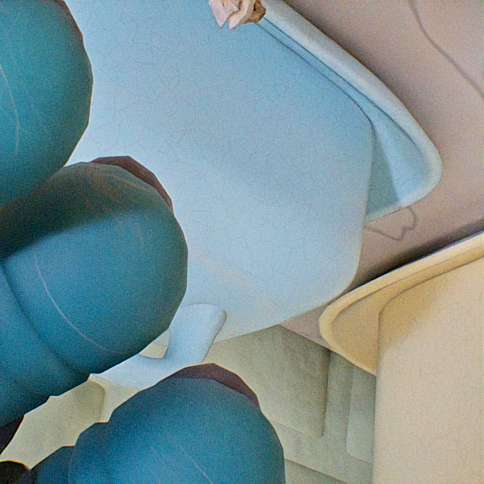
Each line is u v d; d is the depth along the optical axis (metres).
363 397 0.509
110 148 0.259
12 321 0.072
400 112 0.313
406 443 0.388
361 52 0.317
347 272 0.309
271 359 0.479
